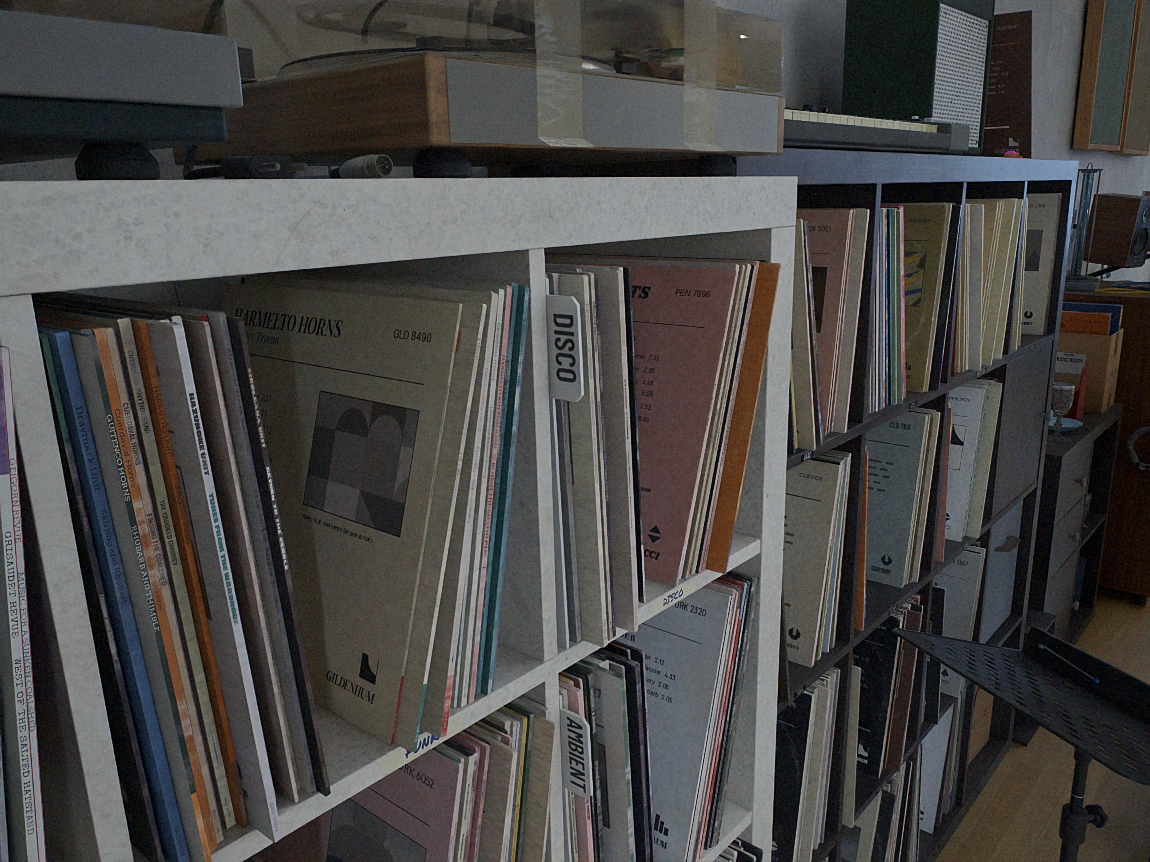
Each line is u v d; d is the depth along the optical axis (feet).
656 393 3.056
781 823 4.830
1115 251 11.765
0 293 1.351
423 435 2.120
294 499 2.423
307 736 1.922
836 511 4.558
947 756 6.873
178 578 1.688
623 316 2.370
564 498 2.463
